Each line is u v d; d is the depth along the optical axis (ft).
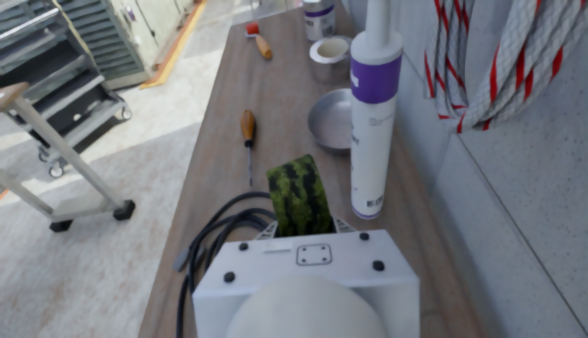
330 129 1.556
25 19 7.575
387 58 0.679
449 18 0.749
